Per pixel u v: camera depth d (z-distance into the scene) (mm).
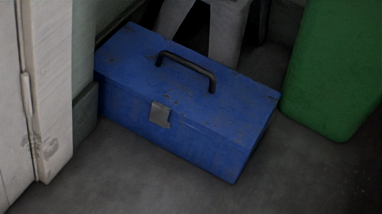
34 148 814
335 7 844
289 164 1023
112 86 939
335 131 1060
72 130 892
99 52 963
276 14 1227
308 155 1048
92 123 968
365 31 845
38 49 641
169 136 957
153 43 1008
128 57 968
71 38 713
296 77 1011
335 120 1037
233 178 949
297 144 1064
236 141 880
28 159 816
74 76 829
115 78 929
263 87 984
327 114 1037
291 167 1019
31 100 717
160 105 900
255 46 1257
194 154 957
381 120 1164
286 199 963
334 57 923
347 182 1017
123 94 939
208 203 927
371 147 1098
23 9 588
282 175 1001
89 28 793
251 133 895
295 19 1209
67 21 677
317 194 984
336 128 1052
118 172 937
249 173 990
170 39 1095
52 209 857
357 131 1123
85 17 762
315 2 863
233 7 983
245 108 933
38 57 651
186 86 943
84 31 782
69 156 923
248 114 924
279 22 1238
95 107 943
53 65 701
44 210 853
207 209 918
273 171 1004
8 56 620
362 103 965
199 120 897
